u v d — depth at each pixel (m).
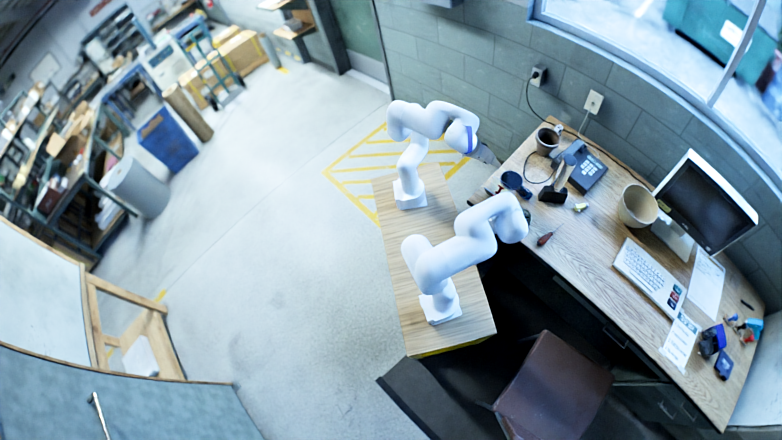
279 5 2.142
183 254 2.237
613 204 0.998
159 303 1.951
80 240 2.310
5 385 0.277
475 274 1.156
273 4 2.211
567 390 0.922
